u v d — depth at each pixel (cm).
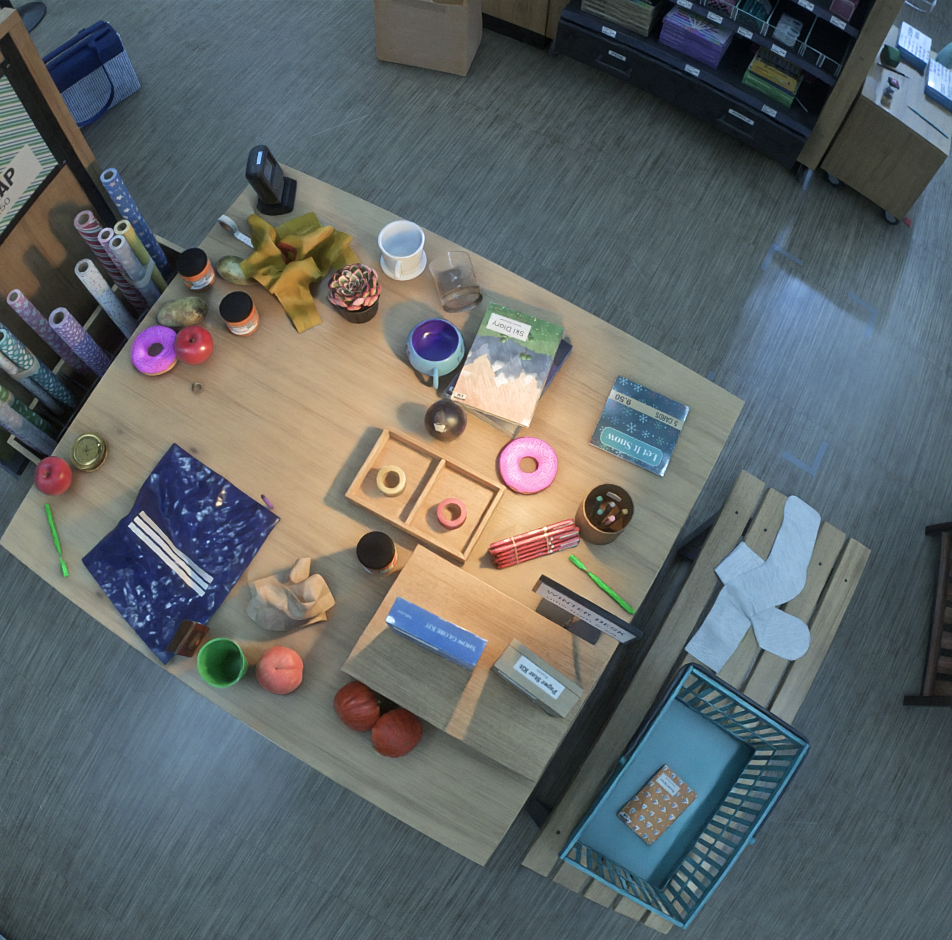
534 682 125.3
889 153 221.6
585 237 254.4
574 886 169.5
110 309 179.9
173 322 164.0
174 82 273.4
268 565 156.0
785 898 207.8
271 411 162.8
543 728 136.2
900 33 209.2
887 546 231.2
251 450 161.0
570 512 157.7
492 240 254.3
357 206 173.3
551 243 253.9
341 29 277.7
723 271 251.8
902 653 223.7
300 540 157.0
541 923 208.6
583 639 151.2
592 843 171.4
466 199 257.9
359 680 138.3
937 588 220.3
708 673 159.1
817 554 185.6
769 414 240.8
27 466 239.3
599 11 233.8
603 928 207.8
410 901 210.6
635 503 158.0
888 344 246.5
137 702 223.2
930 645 216.6
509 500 158.4
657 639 181.8
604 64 243.9
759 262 252.8
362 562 148.0
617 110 266.9
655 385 163.4
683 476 159.1
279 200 171.2
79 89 249.6
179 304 163.3
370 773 147.2
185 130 267.2
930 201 261.2
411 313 167.2
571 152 262.3
